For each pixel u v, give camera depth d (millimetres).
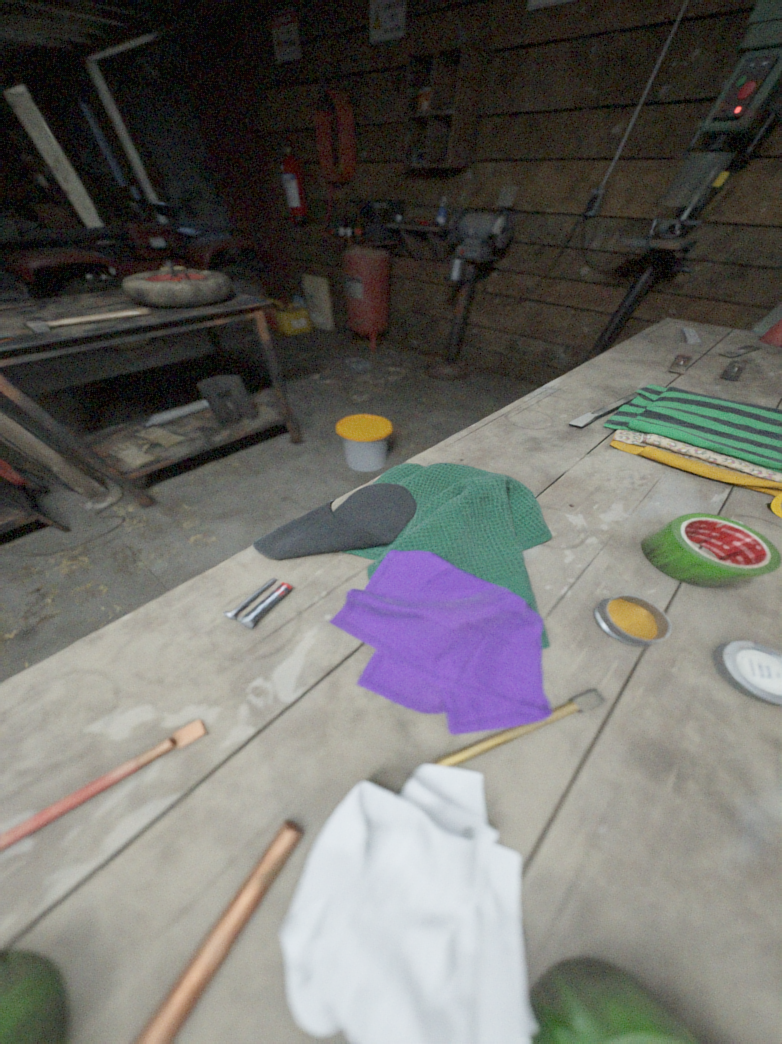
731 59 1187
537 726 233
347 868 167
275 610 301
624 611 296
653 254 1451
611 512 398
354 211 2431
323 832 187
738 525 328
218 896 181
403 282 2591
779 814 208
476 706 246
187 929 172
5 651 1054
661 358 761
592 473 452
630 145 1456
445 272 2336
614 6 1252
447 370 2514
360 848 173
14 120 4418
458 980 148
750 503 414
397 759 225
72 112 3415
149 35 2471
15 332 947
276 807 207
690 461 448
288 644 279
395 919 160
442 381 2536
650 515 396
